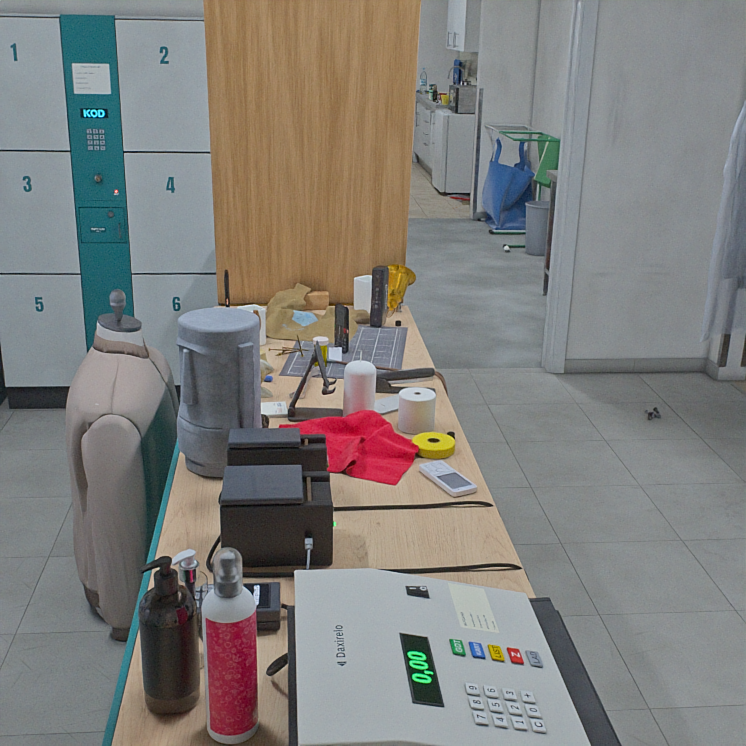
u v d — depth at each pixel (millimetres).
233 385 1817
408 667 1088
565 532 3586
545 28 8459
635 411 4728
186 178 4263
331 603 1199
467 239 8397
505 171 8660
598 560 3403
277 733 1211
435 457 1977
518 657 1156
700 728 2598
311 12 2611
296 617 1169
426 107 11670
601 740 1066
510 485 3942
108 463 2712
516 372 5221
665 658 2883
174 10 4451
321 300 2966
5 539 3454
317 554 1576
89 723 2567
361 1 2607
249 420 1855
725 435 4472
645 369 5263
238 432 1777
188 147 4218
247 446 1740
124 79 4097
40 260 4329
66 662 2806
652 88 4760
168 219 4316
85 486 2831
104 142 4180
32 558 3337
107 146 4189
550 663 1166
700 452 4287
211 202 4309
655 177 4914
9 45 4015
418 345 2673
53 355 4483
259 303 3030
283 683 1302
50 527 3541
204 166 4253
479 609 1243
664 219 4993
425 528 1709
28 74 4059
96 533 2782
